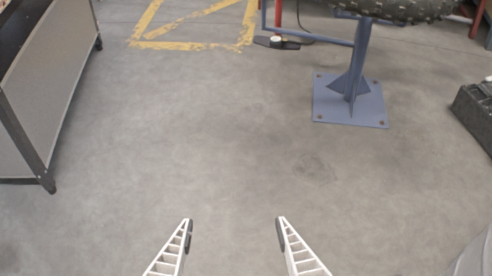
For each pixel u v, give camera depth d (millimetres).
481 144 1483
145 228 1279
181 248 197
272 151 1498
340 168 1435
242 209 1328
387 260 1173
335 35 2040
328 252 1208
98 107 1690
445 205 1301
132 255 1209
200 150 1508
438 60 1908
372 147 1500
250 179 1412
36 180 1414
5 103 1019
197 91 1739
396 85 1756
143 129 1589
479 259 709
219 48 1961
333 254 1202
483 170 1400
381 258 1180
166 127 1594
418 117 1611
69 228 1272
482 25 2227
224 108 1661
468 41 2065
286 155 1483
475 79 1807
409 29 2114
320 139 1534
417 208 1301
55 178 1422
